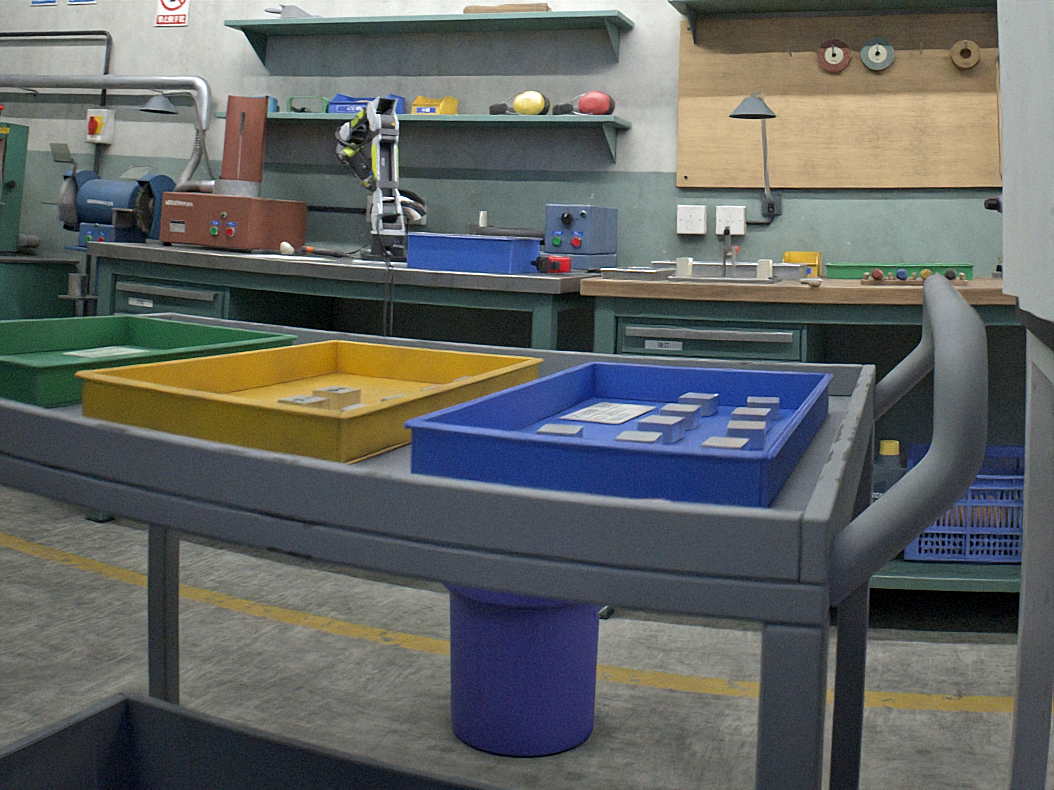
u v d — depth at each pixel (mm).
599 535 446
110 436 519
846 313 2374
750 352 2416
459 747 1636
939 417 443
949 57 3073
